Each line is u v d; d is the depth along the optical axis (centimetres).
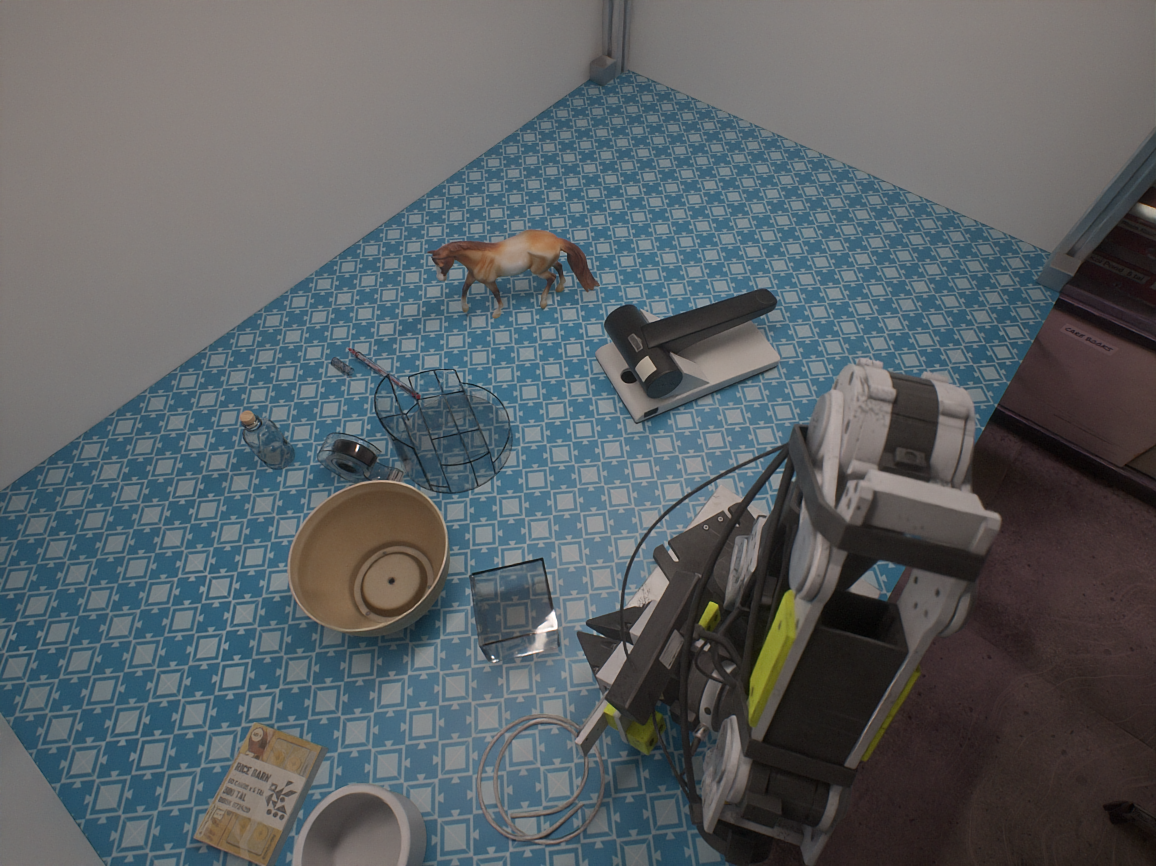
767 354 89.5
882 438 34.8
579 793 62.7
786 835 45.9
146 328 84.2
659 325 82.5
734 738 43.0
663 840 60.9
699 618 54.3
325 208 96.1
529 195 110.5
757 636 62.4
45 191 67.3
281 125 83.7
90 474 82.0
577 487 80.8
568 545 76.7
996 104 93.7
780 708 38.8
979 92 94.1
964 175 103.1
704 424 85.7
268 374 90.3
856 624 38.7
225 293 90.6
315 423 86.0
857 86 104.5
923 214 107.6
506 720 66.5
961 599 31.8
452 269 101.1
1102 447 168.8
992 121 95.5
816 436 38.3
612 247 103.7
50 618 72.3
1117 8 78.8
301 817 62.0
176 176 76.8
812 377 89.7
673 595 54.1
